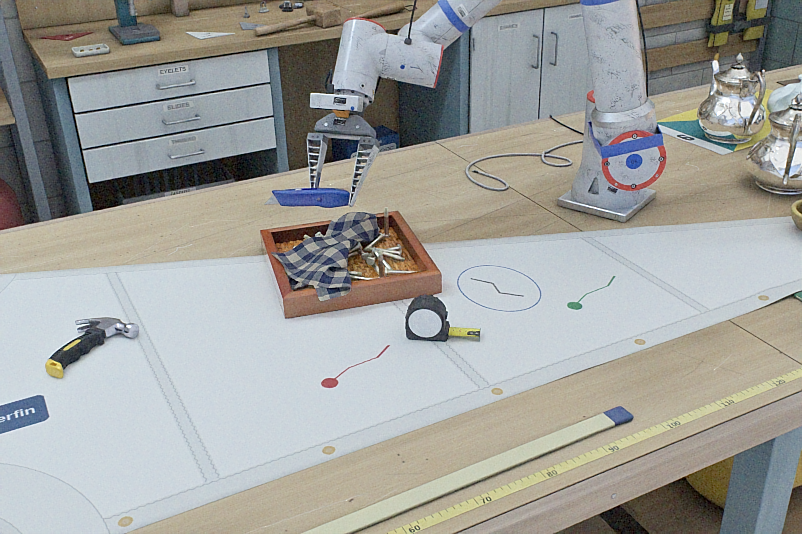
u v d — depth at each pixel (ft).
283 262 5.156
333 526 3.451
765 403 4.109
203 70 9.518
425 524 3.476
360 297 4.925
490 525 3.468
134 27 9.772
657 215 5.920
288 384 4.318
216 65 9.561
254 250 5.598
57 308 5.013
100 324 4.728
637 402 4.134
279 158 10.431
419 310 4.550
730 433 3.931
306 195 5.096
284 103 12.058
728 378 4.286
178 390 4.295
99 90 9.102
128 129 9.403
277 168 10.509
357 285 4.897
